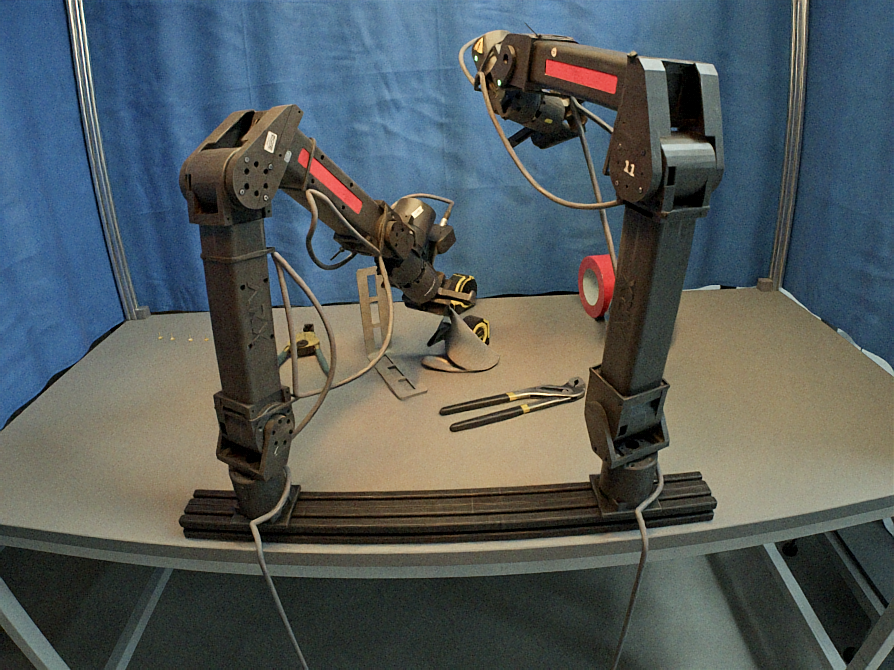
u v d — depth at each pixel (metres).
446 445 0.749
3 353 0.823
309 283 1.240
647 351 0.497
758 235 1.196
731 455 0.681
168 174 1.133
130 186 1.149
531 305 1.201
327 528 0.572
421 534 0.579
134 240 1.204
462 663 1.210
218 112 1.084
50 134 0.951
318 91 1.076
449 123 1.108
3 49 0.778
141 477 0.689
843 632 1.120
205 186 0.460
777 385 0.831
